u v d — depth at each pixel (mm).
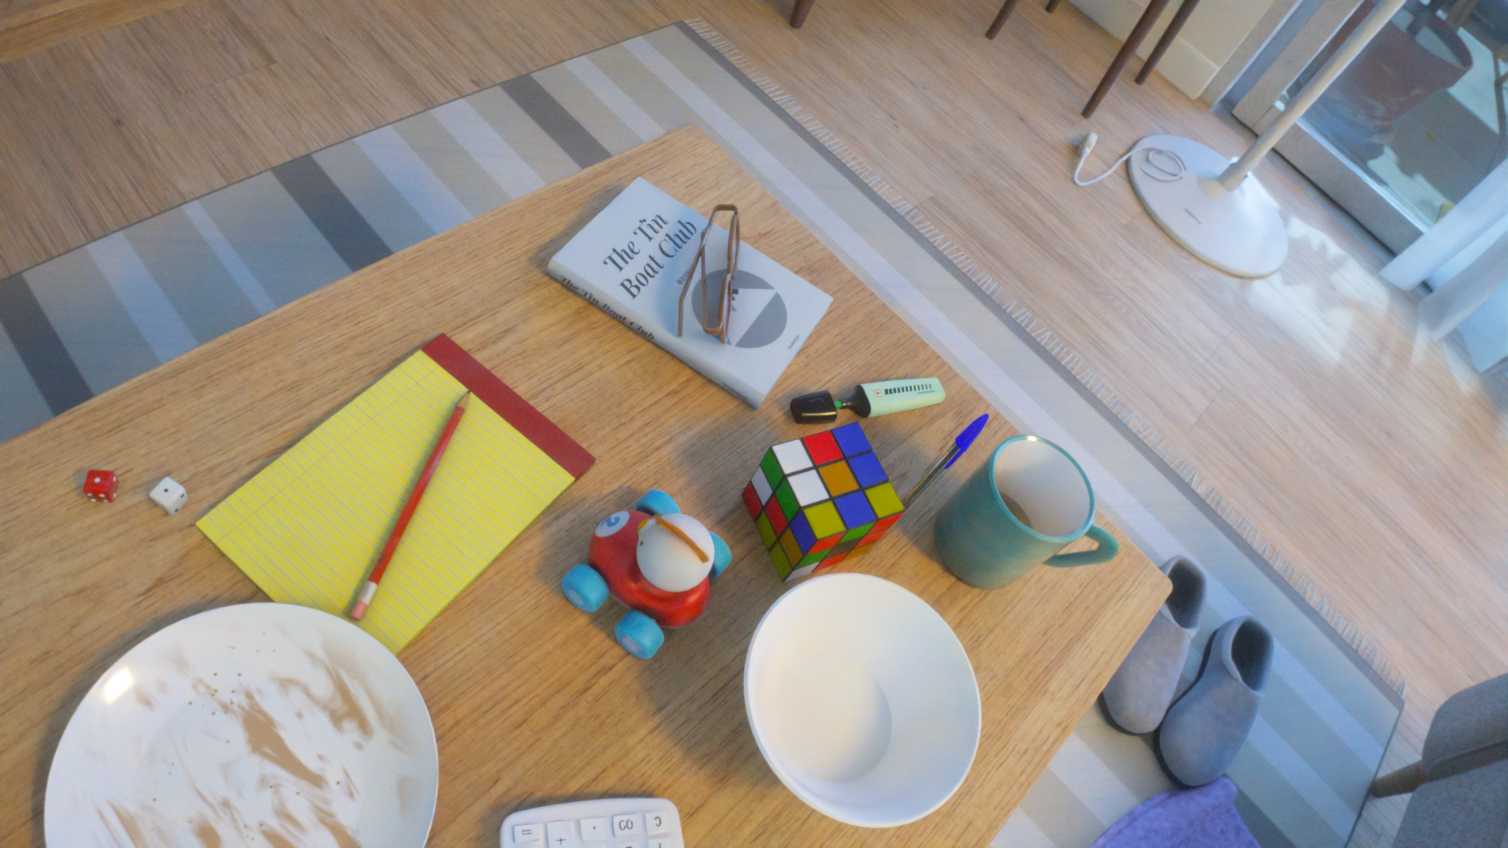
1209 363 1552
